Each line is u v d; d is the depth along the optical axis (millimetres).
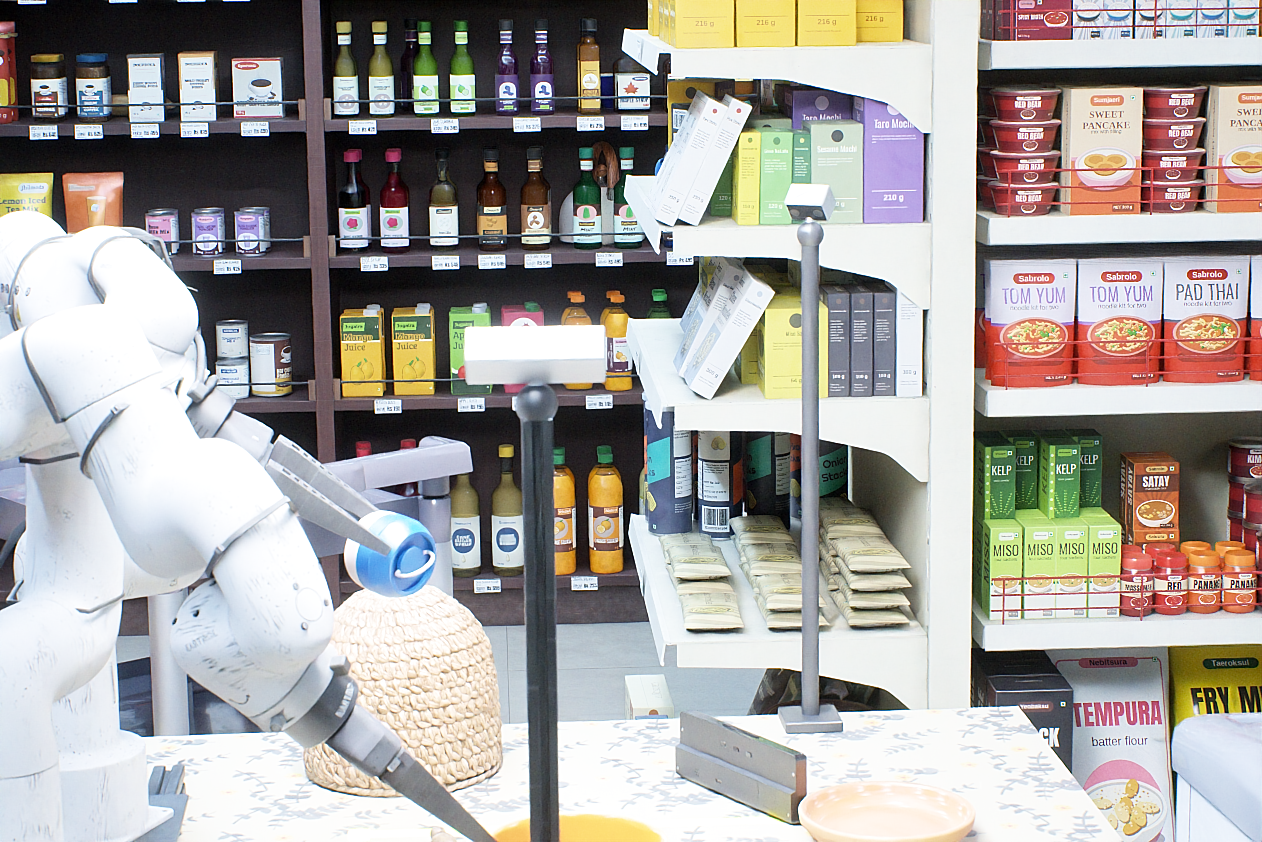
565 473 6066
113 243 2100
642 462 6392
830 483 4366
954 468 3699
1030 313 3768
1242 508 4002
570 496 6032
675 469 4385
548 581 1686
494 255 5895
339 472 3152
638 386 6071
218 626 1796
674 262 5922
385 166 6226
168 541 1793
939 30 3586
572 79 6215
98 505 1969
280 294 6266
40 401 1824
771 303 3742
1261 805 2267
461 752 2492
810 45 3619
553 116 5851
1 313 2244
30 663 1882
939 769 2544
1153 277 3780
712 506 4365
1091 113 3706
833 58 3606
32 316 2130
